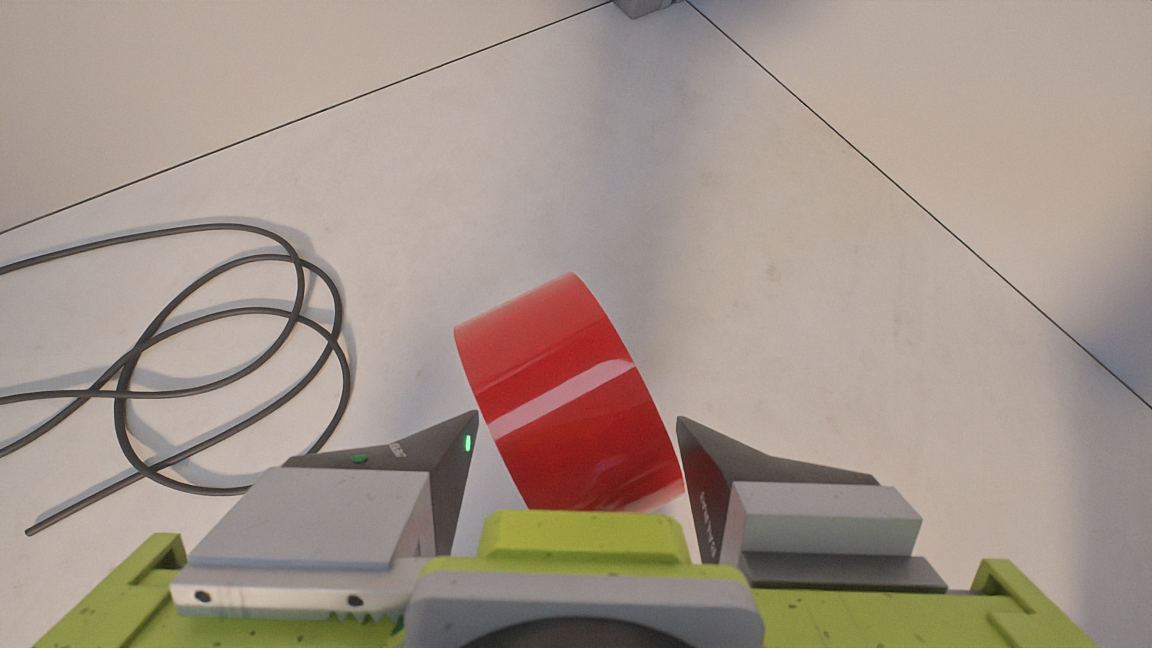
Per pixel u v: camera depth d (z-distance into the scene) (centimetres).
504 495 34.2
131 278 38.0
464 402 36.6
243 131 43.6
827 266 44.8
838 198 48.3
